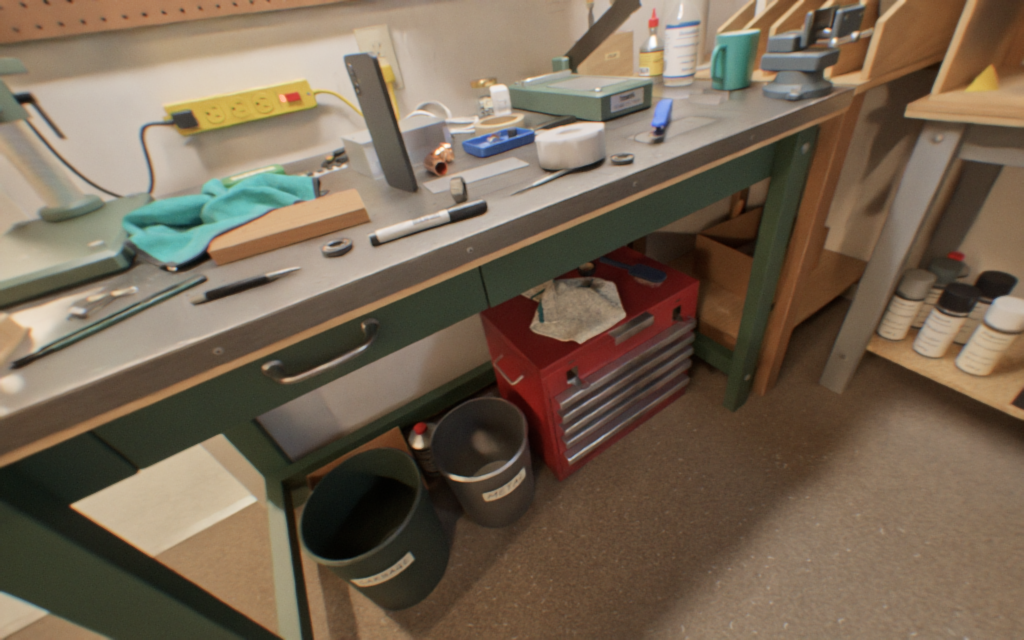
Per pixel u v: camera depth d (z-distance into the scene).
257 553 1.073
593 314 0.966
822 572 0.880
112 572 0.418
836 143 0.814
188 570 1.061
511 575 0.953
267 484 1.045
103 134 0.681
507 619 0.885
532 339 0.949
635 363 1.013
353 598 0.957
